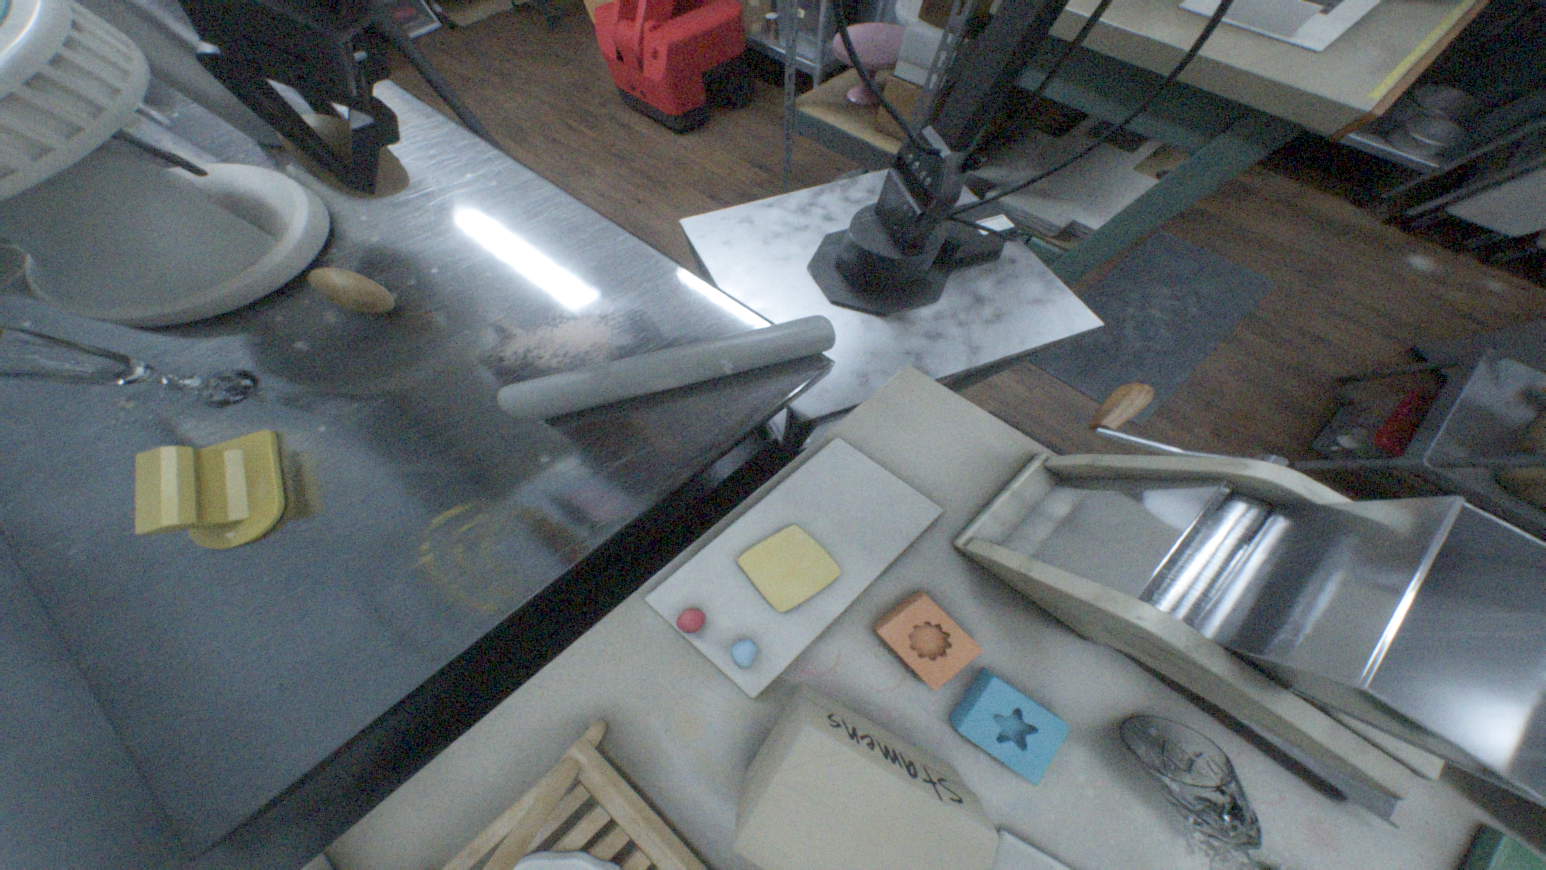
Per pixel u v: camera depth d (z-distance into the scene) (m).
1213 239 1.508
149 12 0.282
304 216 0.321
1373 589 0.123
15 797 0.188
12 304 0.315
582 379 0.246
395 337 0.304
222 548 0.242
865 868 0.188
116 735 0.223
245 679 0.220
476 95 1.826
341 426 0.277
